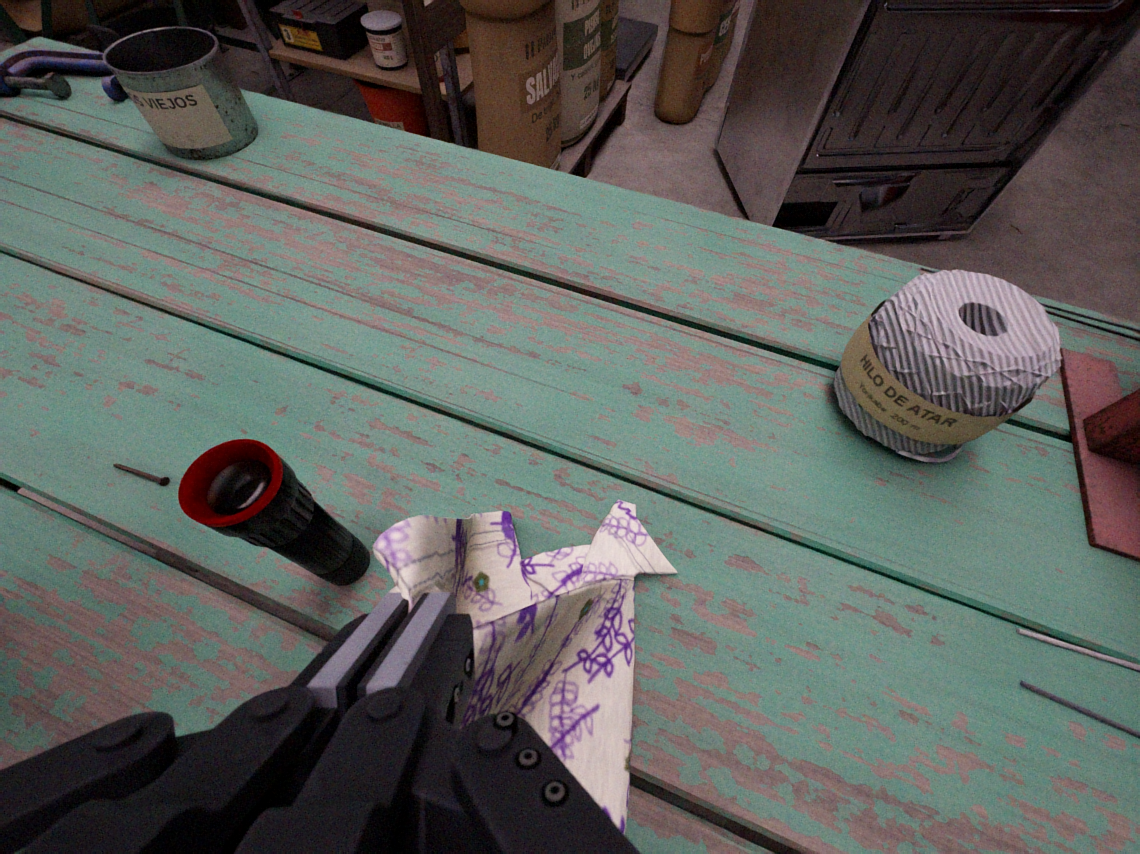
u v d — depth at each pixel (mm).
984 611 295
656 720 256
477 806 58
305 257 430
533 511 314
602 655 254
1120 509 322
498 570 275
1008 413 294
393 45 1545
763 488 327
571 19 1360
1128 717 263
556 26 1363
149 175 484
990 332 295
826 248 458
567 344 387
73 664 261
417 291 413
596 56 1530
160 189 473
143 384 355
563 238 454
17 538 295
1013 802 242
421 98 1741
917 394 291
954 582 298
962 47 1147
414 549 121
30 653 263
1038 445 352
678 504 319
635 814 235
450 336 388
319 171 496
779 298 422
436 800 64
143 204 461
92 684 256
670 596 289
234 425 340
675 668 269
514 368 373
